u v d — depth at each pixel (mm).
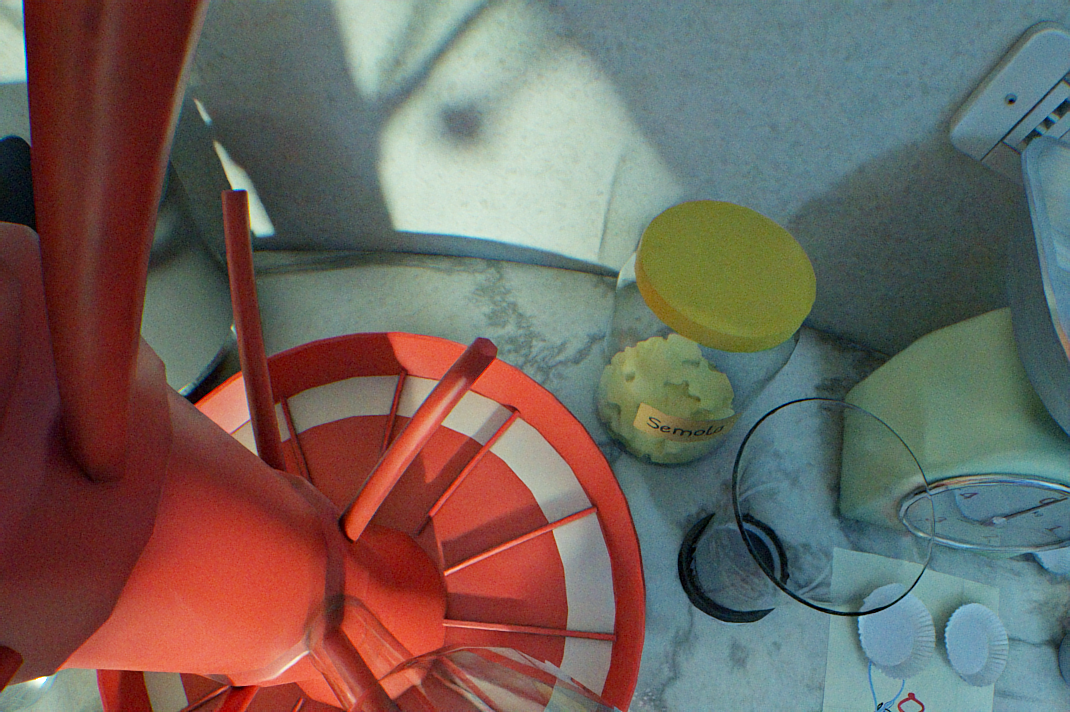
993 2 114
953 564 430
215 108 140
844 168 227
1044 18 114
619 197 261
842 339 392
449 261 300
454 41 143
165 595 90
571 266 327
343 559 177
